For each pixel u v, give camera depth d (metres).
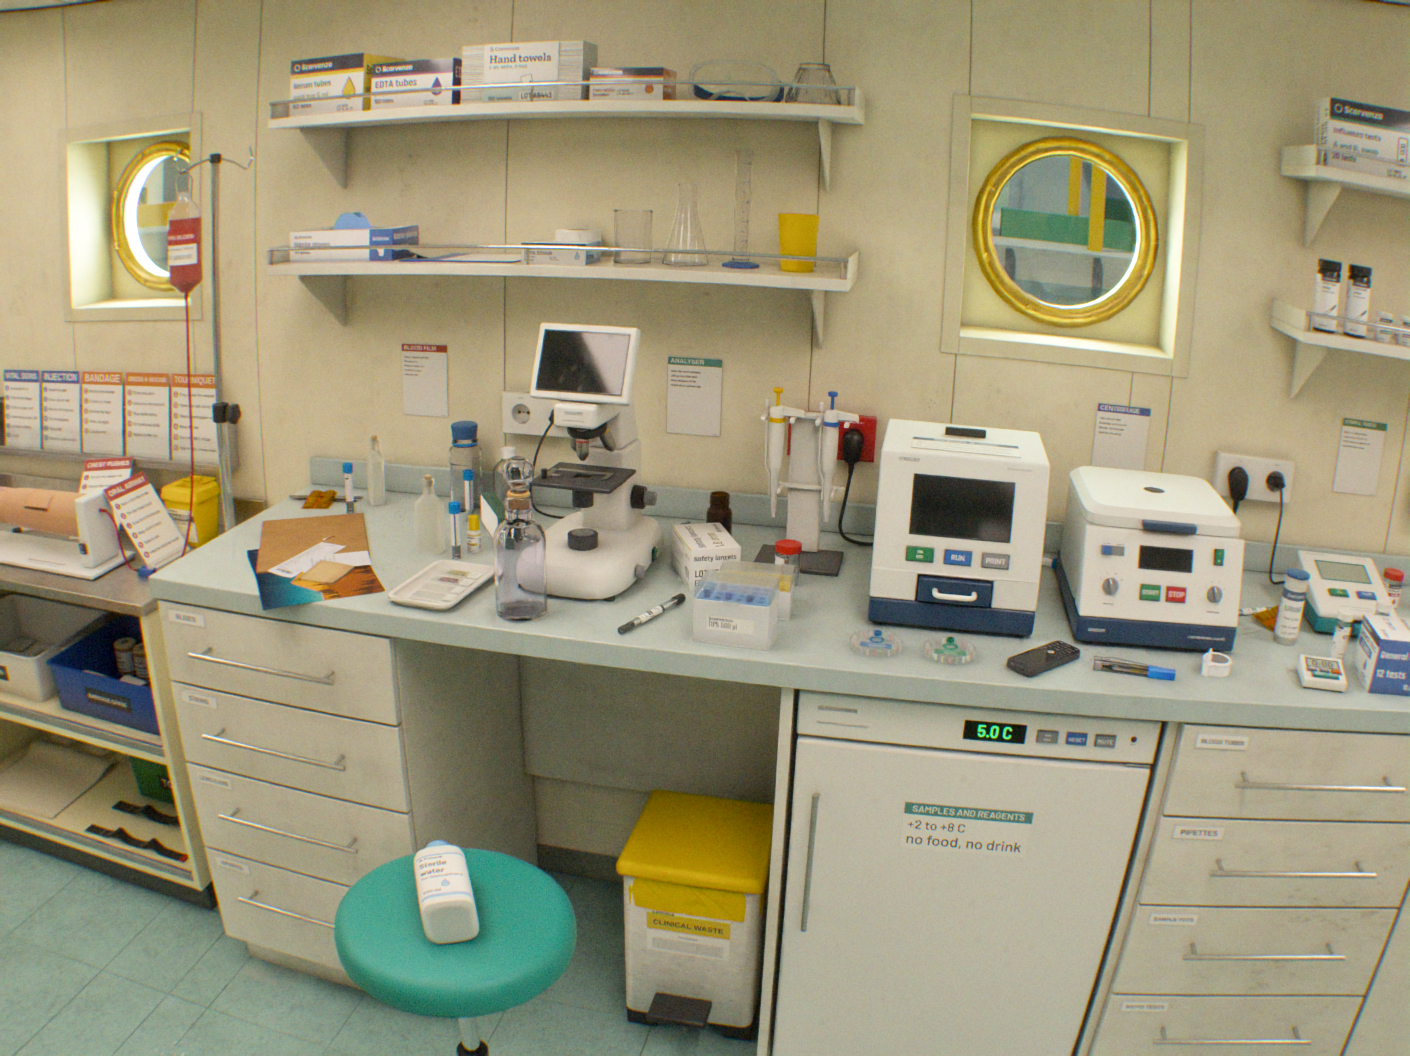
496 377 2.214
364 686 1.752
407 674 1.785
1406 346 1.683
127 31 2.131
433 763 1.910
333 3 2.038
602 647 1.643
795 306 2.065
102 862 2.283
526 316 2.165
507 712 2.275
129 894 2.242
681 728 2.298
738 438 2.160
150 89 2.164
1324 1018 1.621
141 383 2.354
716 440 2.169
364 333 2.239
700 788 2.333
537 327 2.168
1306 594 1.792
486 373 2.215
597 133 2.034
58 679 2.179
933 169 1.944
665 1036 2.023
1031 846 1.641
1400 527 1.950
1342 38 1.705
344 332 2.247
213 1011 1.926
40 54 2.186
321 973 2.080
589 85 1.874
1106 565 1.656
